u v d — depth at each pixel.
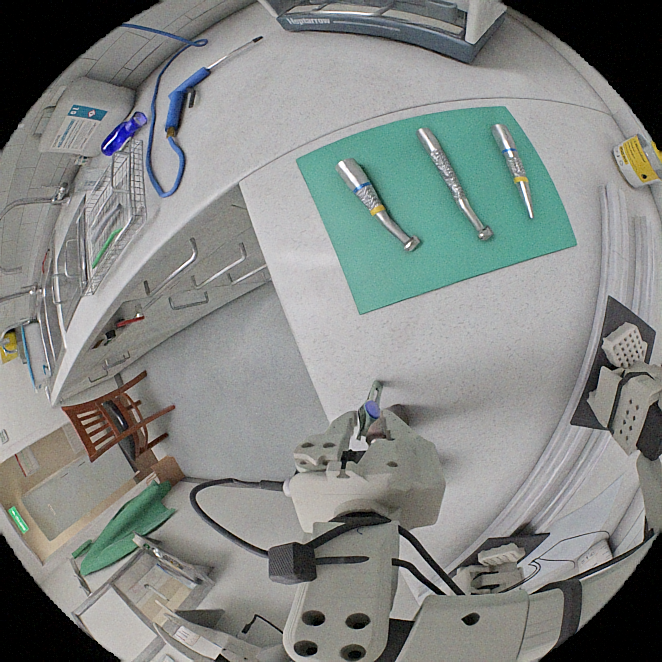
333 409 0.271
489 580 0.179
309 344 0.261
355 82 0.174
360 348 0.248
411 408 0.248
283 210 0.236
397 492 0.086
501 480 0.236
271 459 1.504
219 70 0.197
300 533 1.002
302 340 0.262
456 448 0.244
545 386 0.201
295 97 0.196
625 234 0.102
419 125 0.173
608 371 0.112
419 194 0.196
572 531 0.208
